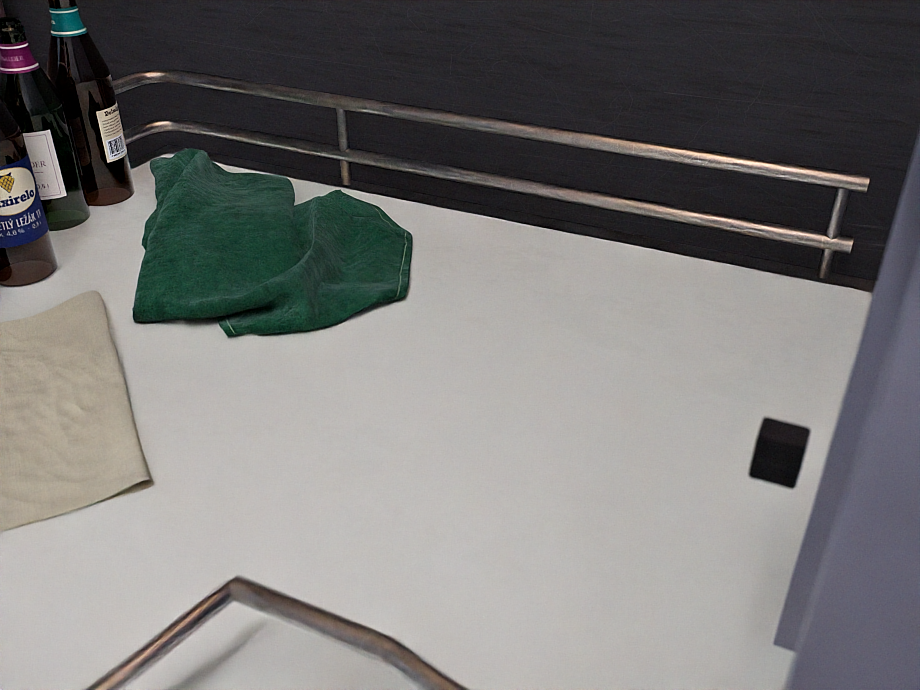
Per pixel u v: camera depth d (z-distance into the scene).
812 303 0.864
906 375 0.225
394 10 1.128
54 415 0.713
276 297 0.819
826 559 0.265
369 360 0.783
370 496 0.637
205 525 0.613
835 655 0.280
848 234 1.019
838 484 0.454
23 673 0.513
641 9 0.996
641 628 0.538
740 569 0.578
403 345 0.803
